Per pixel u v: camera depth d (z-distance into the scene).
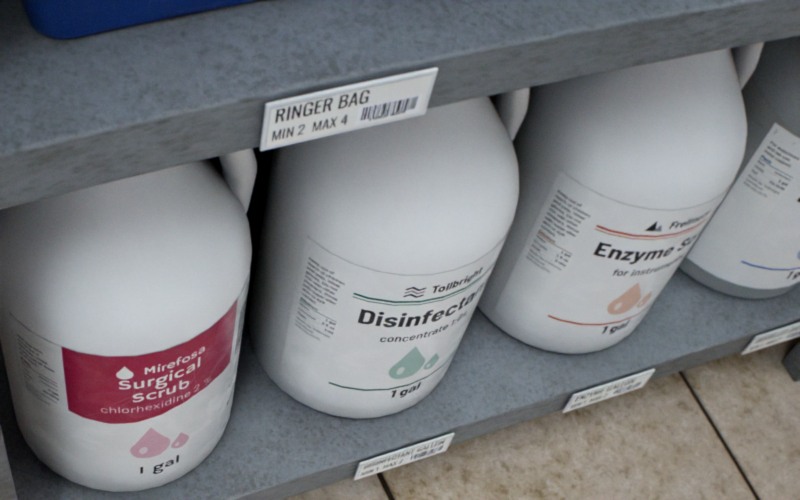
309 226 0.618
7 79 0.402
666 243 0.690
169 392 0.622
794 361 0.979
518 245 0.736
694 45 0.477
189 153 0.422
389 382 0.720
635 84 0.620
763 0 0.465
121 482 0.708
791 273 0.814
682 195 0.649
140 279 0.551
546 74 0.459
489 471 0.919
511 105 0.619
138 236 0.540
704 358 0.841
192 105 0.402
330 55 0.420
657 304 0.837
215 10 0.427
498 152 0.603
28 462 0.733
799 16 0.485
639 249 0.691
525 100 0.619
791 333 0.858
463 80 0.443
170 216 0.544
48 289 0.557
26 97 0.398
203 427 0.689
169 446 0.681
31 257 0.556
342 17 0.431
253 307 0.755
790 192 0.736
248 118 0.417
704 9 0.457
